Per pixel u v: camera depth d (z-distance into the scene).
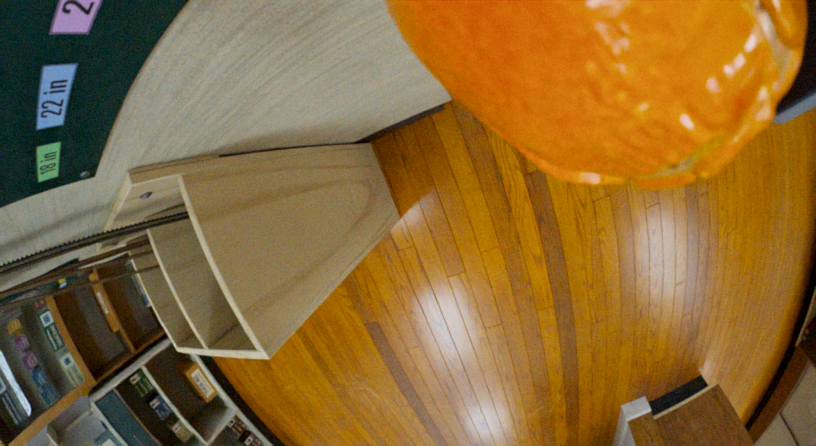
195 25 0.080
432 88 0.406
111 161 0.123
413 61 0.260
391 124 0.601
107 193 0.156
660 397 0.714
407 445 1.100
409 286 0.825
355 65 0.218
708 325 0.596
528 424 0.893
